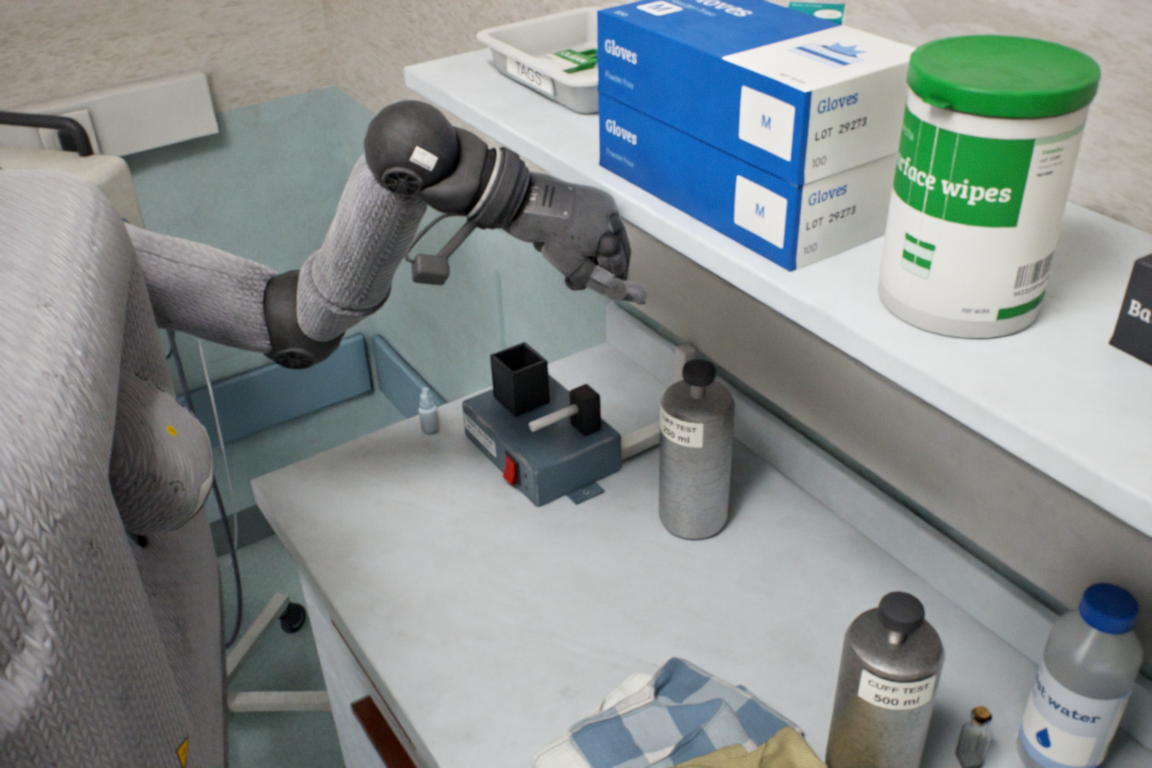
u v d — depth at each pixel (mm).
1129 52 762
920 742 864
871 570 1131
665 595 1111
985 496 955
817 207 743
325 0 2000
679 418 1086
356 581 1141
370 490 1262
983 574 1040
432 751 965
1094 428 604
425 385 2229
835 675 1020
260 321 997
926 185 645
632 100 847
